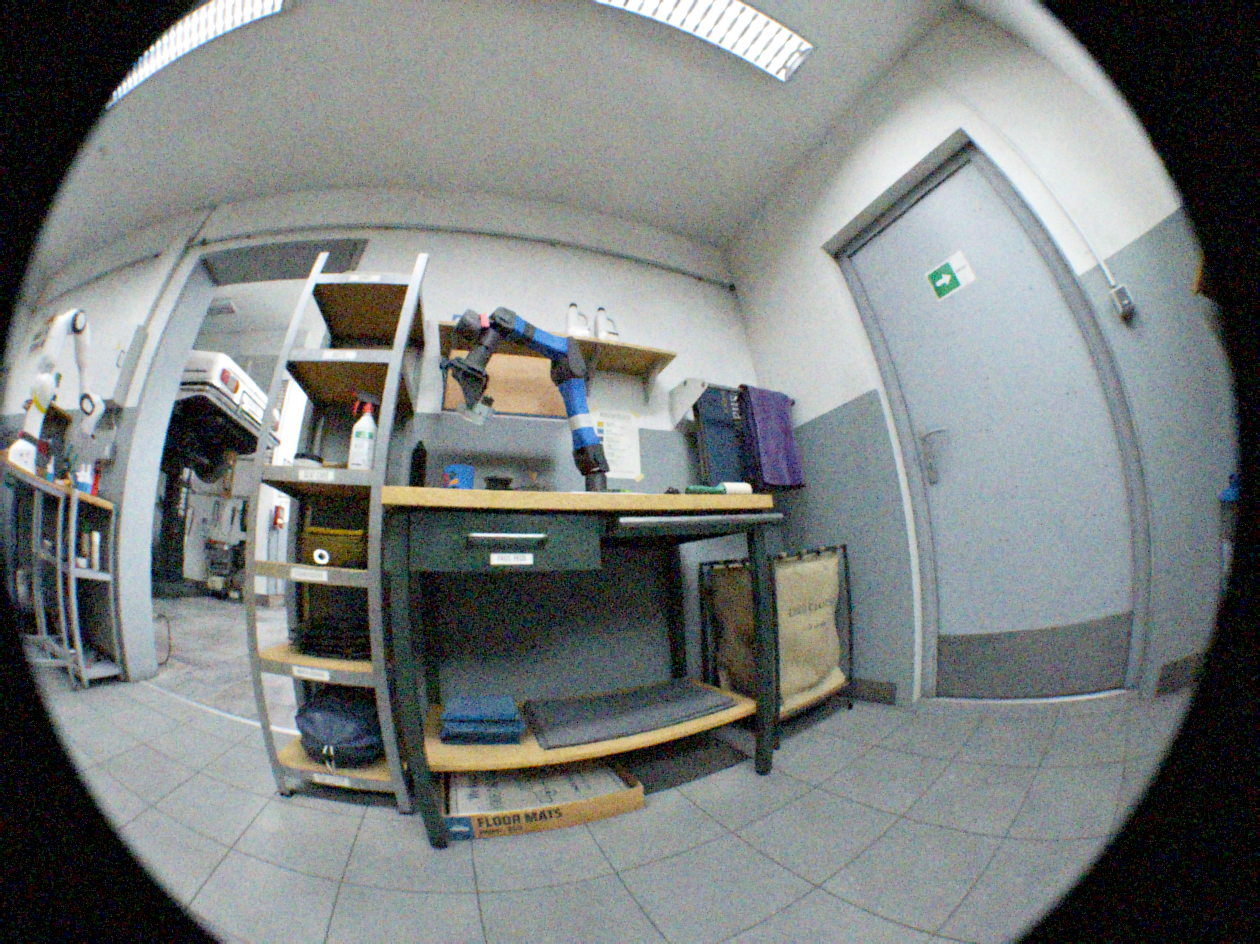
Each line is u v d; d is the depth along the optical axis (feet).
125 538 2.100
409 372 4.500
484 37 2.780
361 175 4.595
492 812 2.193
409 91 3.338
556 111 4.306
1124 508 1.268
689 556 5.265
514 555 2.604
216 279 3.890
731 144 4.959
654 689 3.902
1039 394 2.370
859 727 3.226
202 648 4.225
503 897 1.276
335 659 2.530
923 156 2.900
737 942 0.808
